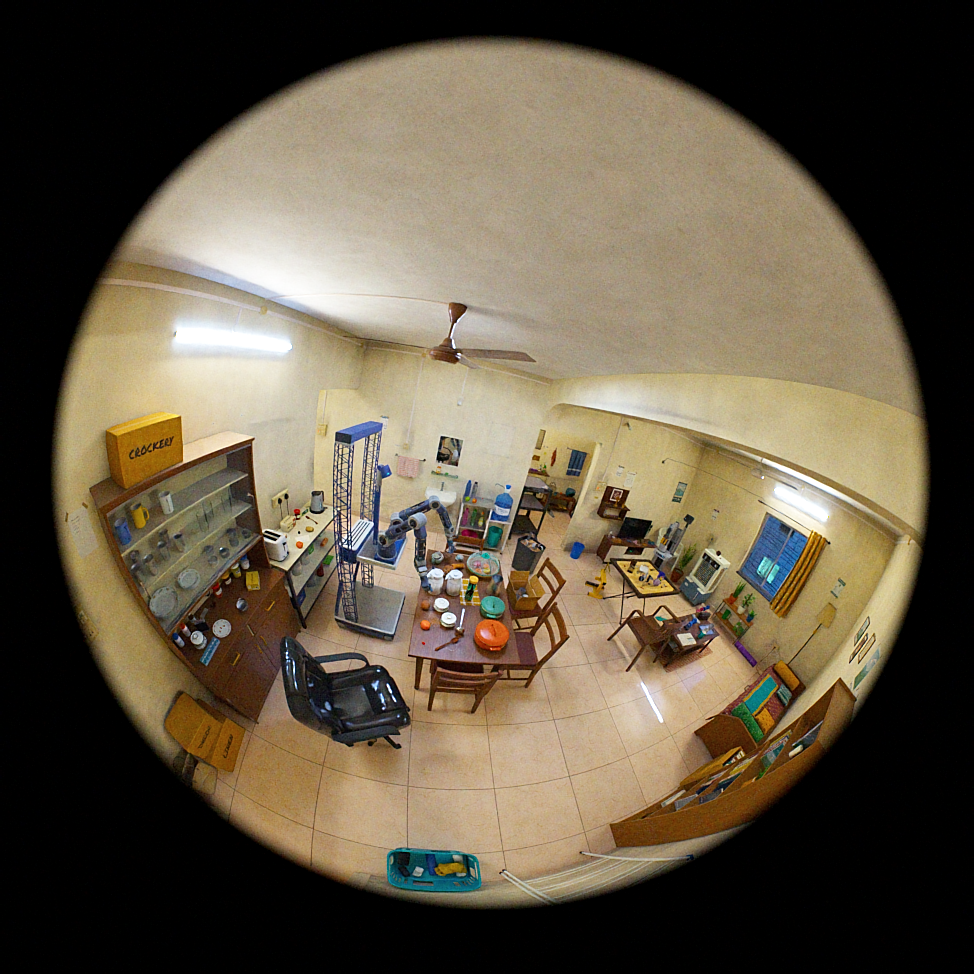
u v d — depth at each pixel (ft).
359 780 2.015
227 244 0.947
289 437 6.239
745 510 9.612
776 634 5.000
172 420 1.545
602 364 5.683
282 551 4.995
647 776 2.324
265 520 5.443
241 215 0.628
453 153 0.660
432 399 11.369
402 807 1.649
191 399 2.260
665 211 0.729
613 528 14.670
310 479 8.077
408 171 0.814
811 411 1.242
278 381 5.017
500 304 3.608
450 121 0.370
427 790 2.292
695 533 13.187
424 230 1.677
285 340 4.705
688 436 13.206
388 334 7.985
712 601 10.145
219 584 3.227
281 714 2.697
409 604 8.310
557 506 20.604
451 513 13.275
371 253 2.139
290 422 6.123
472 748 3.723
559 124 0.335
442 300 3.861
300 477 7.320
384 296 3.784
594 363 5.871
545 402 11.882
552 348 5.715
